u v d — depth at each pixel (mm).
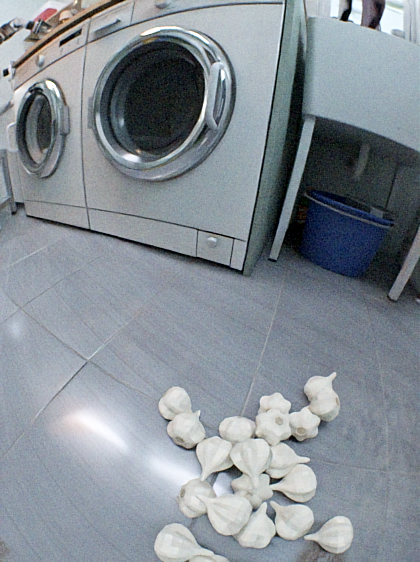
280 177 734
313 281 718
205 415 331
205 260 747
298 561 137
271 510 207
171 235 712
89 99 490
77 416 286
